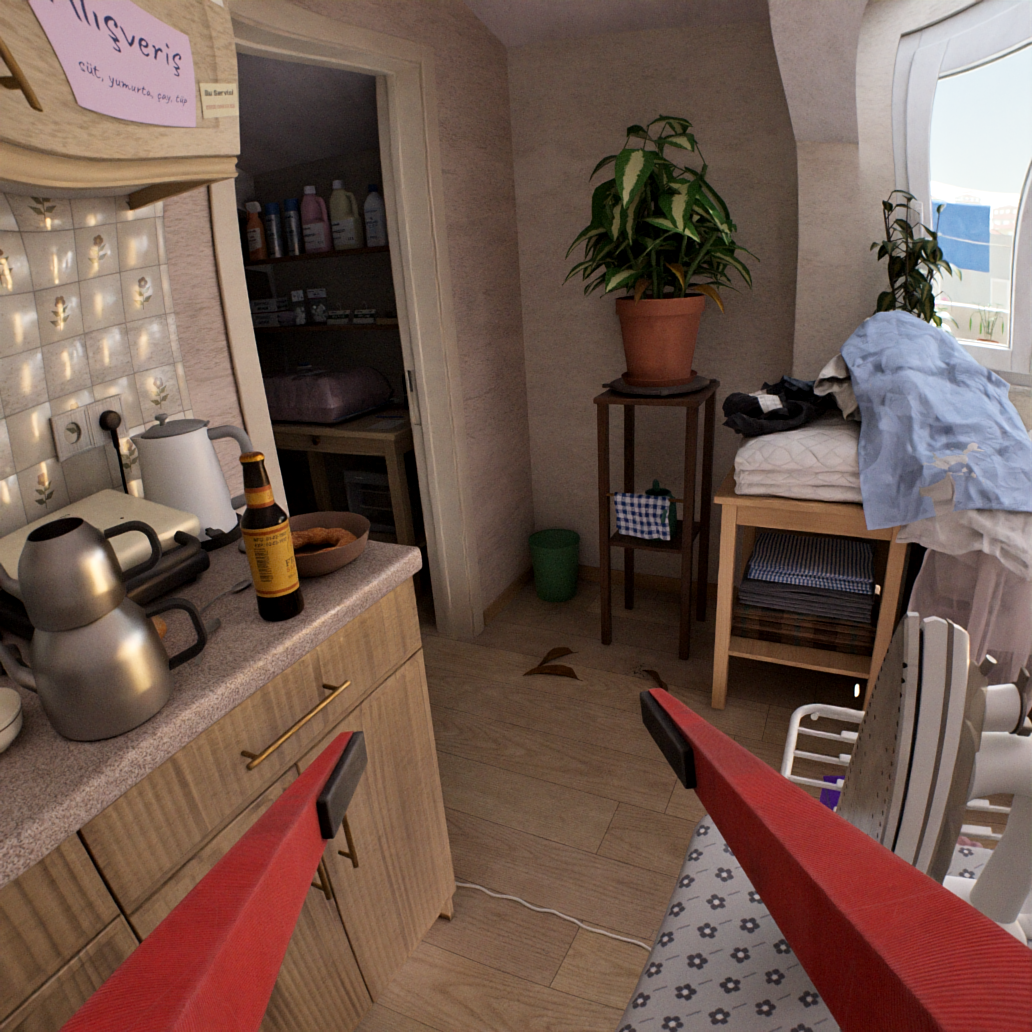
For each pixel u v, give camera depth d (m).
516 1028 1.242
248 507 0.887
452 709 2.238
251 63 1.979
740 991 0.445
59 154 0.756
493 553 2.733
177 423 1.163
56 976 0.624
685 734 0.116
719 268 2.192
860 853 0.070
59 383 1.099
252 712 0.875
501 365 2.614
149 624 0.754
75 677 0.666
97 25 0.784
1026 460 1.499
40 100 0.736
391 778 1.189
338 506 3.544
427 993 1.329
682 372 2.159
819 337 2.150
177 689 0.793
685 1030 0.420
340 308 2.942
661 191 1.939
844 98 1.649
